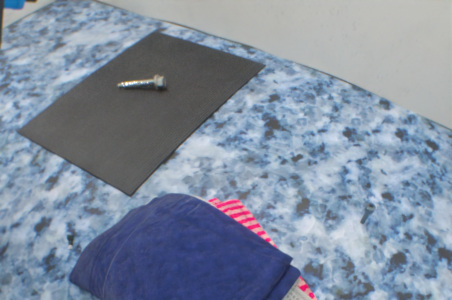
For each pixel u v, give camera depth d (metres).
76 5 0.674
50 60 0.569
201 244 0.328
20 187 0.427
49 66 0.560
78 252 0.384
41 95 0.520
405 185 0.446
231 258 0.322
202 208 0.353
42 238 0.391
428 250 0.401
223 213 0.351
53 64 0.563
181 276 0.312
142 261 0.318
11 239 0.389
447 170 0.464
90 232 0.397
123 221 0.366
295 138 0.476
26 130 0.474
